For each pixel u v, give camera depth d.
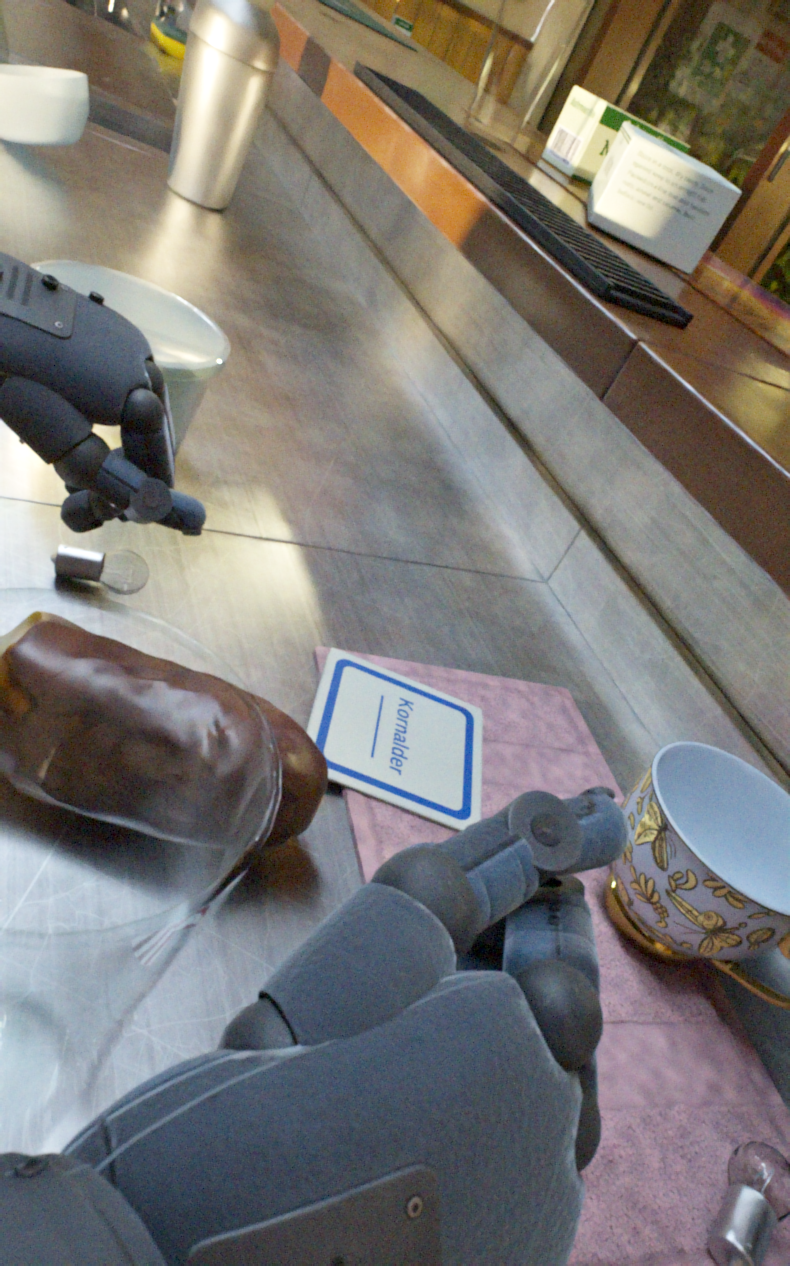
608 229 0.813
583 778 0.478
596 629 0.598
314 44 1.050
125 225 0.858
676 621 0.553
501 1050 0.145
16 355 0.322
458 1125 0.138
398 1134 0.133
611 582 0.590
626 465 0.606
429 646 0.522
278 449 0.636
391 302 0.916
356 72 0.953
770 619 0.494
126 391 0.343
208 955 0.315
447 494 0.696
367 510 0.621
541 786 0.458
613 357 0.541
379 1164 0.131
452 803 0.417
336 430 0.702
